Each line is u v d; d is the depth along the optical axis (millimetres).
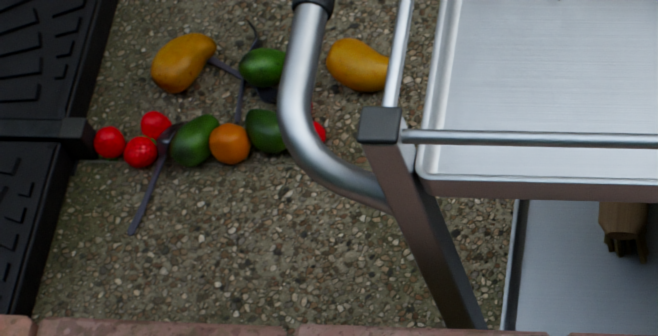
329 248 1943
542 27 969
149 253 1965
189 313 1917
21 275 1903
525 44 964
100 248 1975
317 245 1947
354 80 2012
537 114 938
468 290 1097
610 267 1273
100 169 2034
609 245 1266
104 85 2100
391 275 1916
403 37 907
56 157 1985
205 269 1945
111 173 2029
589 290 1265
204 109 2065
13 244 1918
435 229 976
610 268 1273
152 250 1966
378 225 1952
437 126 939
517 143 867
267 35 2114
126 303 1933
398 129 864
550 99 943
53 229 1980
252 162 2016
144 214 1994
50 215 1971
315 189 1987
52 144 1992
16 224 1939
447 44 966
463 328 1129
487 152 929
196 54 2051
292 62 930
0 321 1054
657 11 967
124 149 2032
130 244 1974
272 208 1979
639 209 1231
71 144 2001
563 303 1262
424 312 1887
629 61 951
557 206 1306
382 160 883
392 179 906
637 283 1264
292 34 943
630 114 932
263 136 1976
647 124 927
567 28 967
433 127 935
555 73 952
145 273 1951
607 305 1257
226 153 1981
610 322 1249
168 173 2021
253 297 1919
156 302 1929
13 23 2087
